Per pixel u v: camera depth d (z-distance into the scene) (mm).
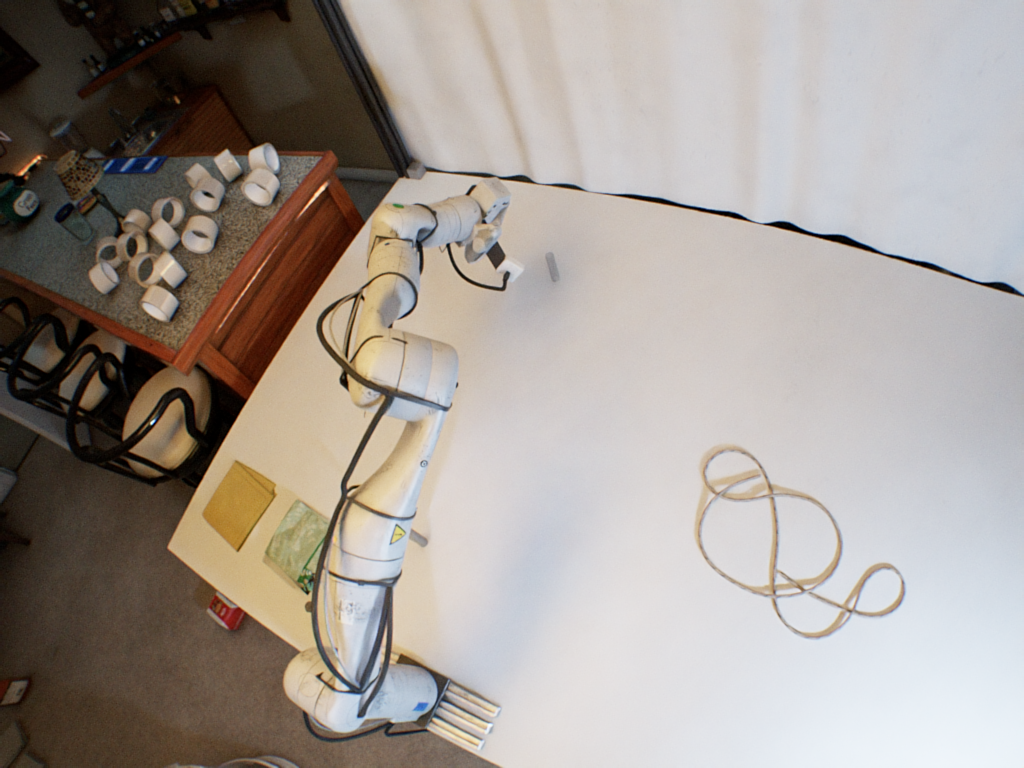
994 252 948
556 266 1257
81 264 1587
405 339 581
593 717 826
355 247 1508
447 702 874
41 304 2624
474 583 988
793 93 932
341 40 1198
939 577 783
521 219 1412
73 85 2440
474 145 1454
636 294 1220
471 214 920
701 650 843
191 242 1348
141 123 2839
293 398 1295
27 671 2001
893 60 765
